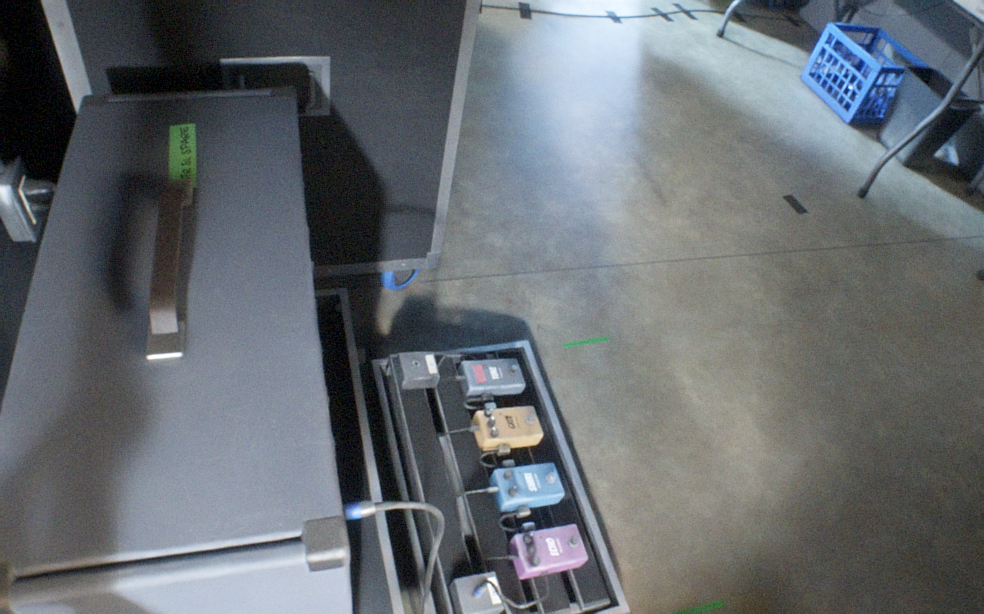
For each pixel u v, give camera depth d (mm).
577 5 2731
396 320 1451
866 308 1784
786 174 2159
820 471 1389
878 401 1558
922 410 1566
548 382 1418
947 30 2461
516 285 1587
